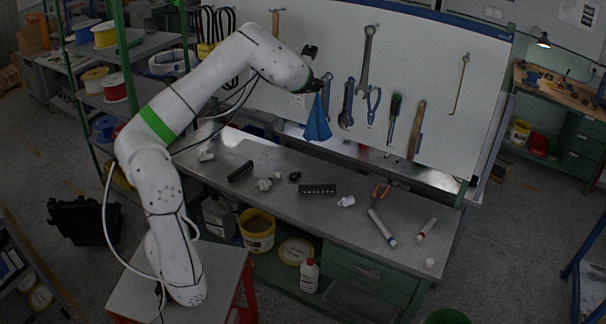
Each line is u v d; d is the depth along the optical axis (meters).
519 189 2.804
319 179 1.580
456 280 2.062
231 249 1.364
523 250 2.238
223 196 2.045
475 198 1.541
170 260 0.855
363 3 1.177
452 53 1.110
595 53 2.497
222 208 1.923
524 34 2.862
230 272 1.274
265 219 2.026
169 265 0.865
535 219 2.495
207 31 1.500
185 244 0.817
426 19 1.094
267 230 1.859
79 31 1.753
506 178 2.442
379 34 1.214
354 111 1.446
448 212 1.429
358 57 1.307
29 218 2.258
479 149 1.238
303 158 1.701
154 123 0.832
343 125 1.464
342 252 1.379
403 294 1.331
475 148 1.245
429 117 1.285
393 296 1.369
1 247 1.419
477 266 2.145
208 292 1.194
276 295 1.975
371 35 1.149
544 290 1.934
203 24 1.602
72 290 1.821
